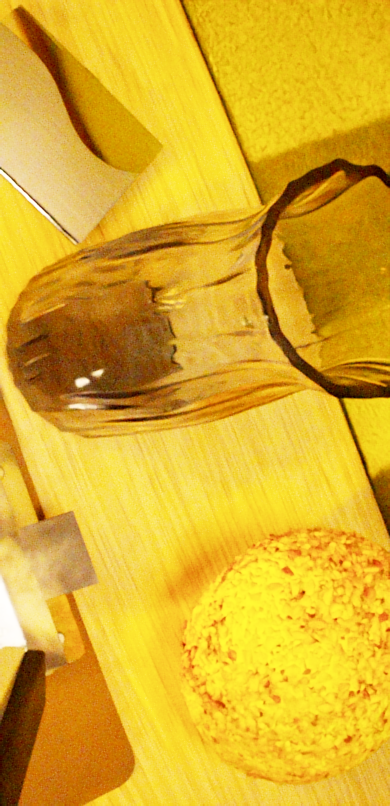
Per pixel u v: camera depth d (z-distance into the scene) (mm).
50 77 471
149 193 499
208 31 508
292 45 462
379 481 548
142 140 492
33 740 97
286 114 487
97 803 474
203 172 512
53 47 473
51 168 470
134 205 495
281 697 428
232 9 485
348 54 435
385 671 438
